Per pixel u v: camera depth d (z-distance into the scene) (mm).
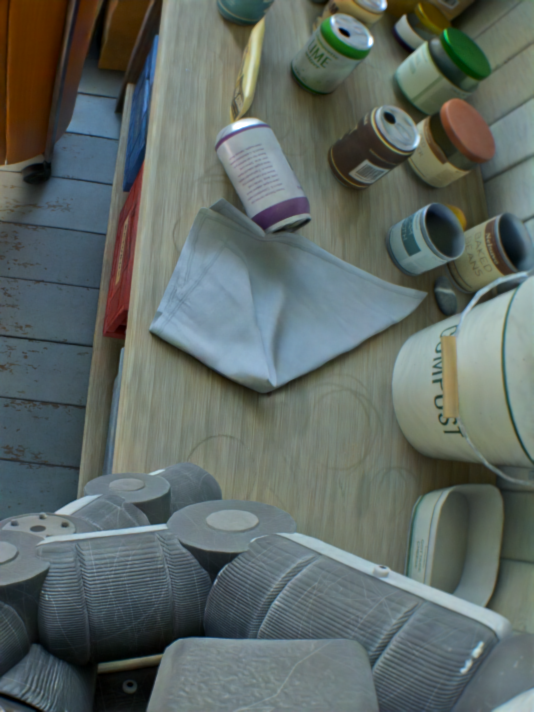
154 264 556
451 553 598
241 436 558
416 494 594
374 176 562
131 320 556
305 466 568
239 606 81
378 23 670
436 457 577
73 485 1373
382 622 64
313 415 575
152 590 87
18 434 1358
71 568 87
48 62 909
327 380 582
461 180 660
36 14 742
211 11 606
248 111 597
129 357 545
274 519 99
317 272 589
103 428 1237
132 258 1012
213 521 99
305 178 602
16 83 935
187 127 579
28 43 818
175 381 549
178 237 564
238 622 80
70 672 84
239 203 581
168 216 564
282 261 581
